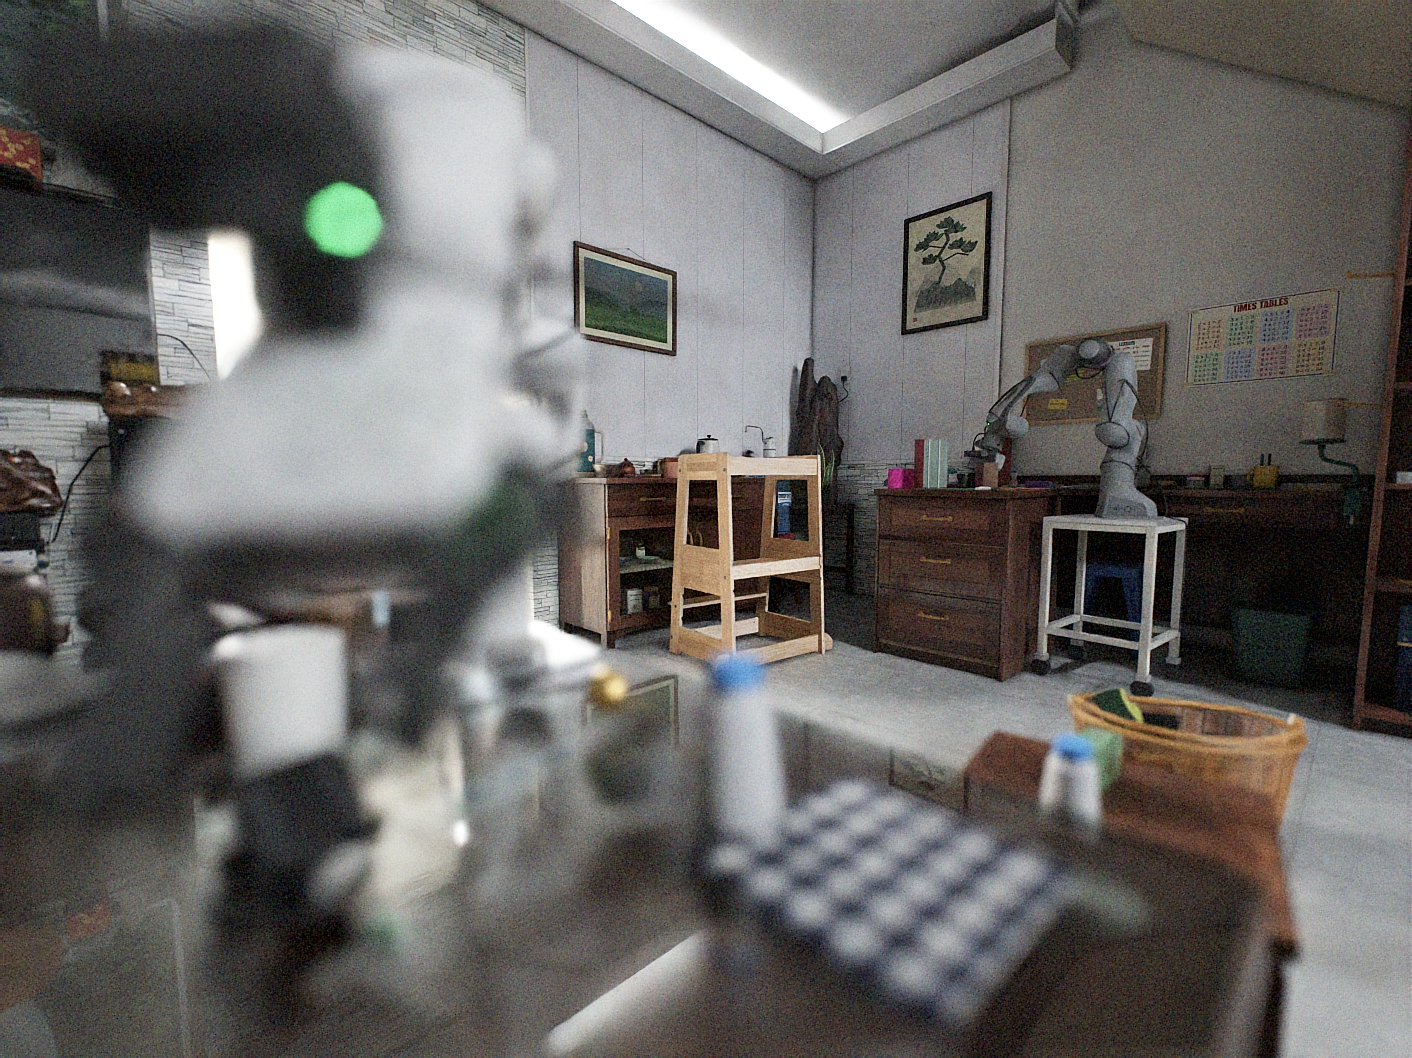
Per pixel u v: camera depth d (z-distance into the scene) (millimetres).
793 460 2704
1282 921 573
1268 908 366
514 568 183
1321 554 2627
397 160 183
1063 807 697
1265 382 2736
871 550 4217
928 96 3489
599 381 3276
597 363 233
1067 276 3271
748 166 3920
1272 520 2318
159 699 164
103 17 140
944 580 2585
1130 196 3051
